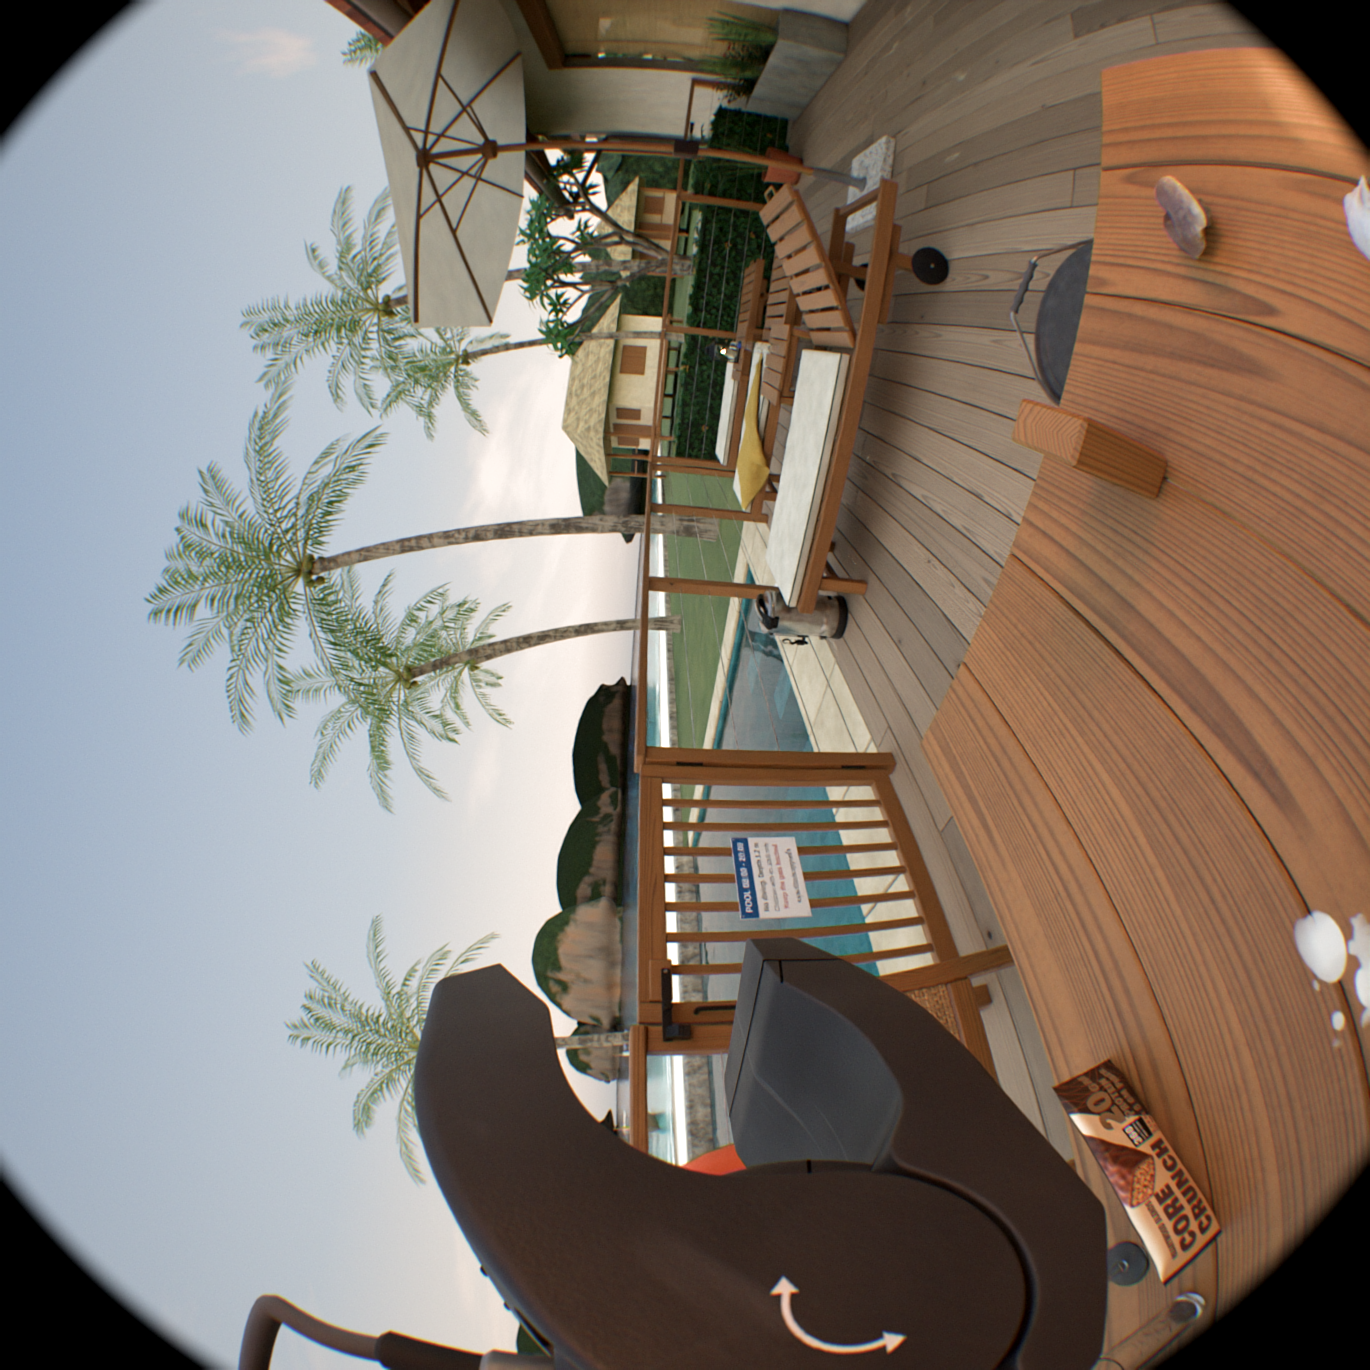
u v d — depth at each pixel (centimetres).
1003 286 117.5
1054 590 35.3
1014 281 111.6
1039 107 68.1
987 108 90.2
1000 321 123.1
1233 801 17.0
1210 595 19.9
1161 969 18.9
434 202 174.2
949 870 148.9
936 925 136.3
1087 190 69.1
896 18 109.3
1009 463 129.6
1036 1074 84.2
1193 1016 14.9
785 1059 9.0
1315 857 10.4
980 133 100.4
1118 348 24.5
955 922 139.6
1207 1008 14.2
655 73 278.0
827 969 9.9
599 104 348.6
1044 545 35.9
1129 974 21.4
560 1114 5.3
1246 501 16.4
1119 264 21.5
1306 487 11.9
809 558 226.8
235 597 708.5
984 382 137.2
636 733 193.7
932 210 146.3
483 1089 5.6
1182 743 21.6
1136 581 26.2
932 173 138.2
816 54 185.9
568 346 602.7
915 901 145.9
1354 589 9.4
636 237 488.7
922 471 182.3
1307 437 11.0
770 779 184.4
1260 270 9.9
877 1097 6.2
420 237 181.9
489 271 263.0
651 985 116.4
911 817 178.4
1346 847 8.5
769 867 153.5
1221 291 13.7
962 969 58.9
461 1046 6.6
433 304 199.0
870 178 182.3
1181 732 21.8
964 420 151.3
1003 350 124.7
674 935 131.9
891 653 206.9
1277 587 14.8
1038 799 34.9
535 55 231.4
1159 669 24.1
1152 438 23.3
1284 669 14.4
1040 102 66.4
